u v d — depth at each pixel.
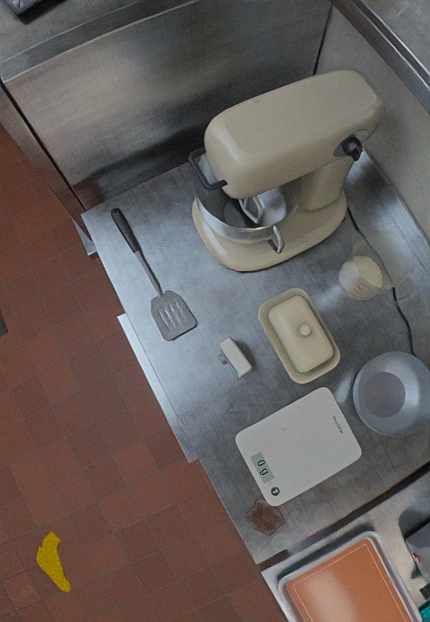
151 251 0.920
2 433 1.705
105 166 0.897
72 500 1.650
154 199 0.946
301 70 0.895
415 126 0.724
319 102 0.603
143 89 0.733
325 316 0.889
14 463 1.679
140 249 0.921
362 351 0.874
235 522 0.804
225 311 0.892
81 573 1.584
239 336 0.881
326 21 0.782
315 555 0.788
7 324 1.804
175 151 0.979
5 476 1.667
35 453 1.689
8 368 1.764
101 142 0.816
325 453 0.814
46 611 1.543
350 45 0.761
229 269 0.911
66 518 1.633
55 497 1.651
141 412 1.727
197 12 0.614
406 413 0.835
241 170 0.596
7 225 1.903
